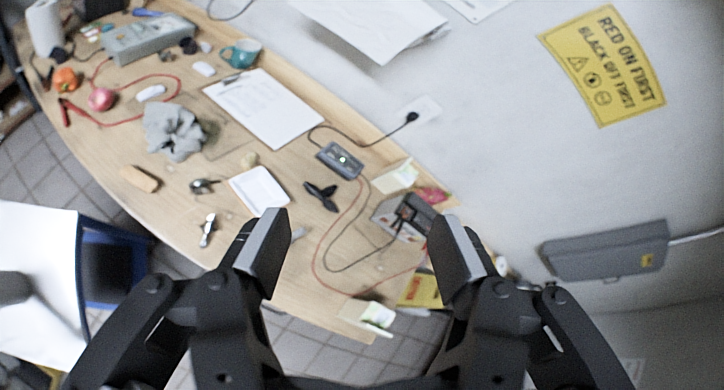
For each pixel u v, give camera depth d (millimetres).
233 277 55
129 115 394
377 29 348
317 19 362
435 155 718
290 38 542
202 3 468
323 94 666
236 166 526
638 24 143
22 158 512
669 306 603
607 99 324
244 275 61
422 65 491
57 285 207
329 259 581
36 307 146
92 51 312
